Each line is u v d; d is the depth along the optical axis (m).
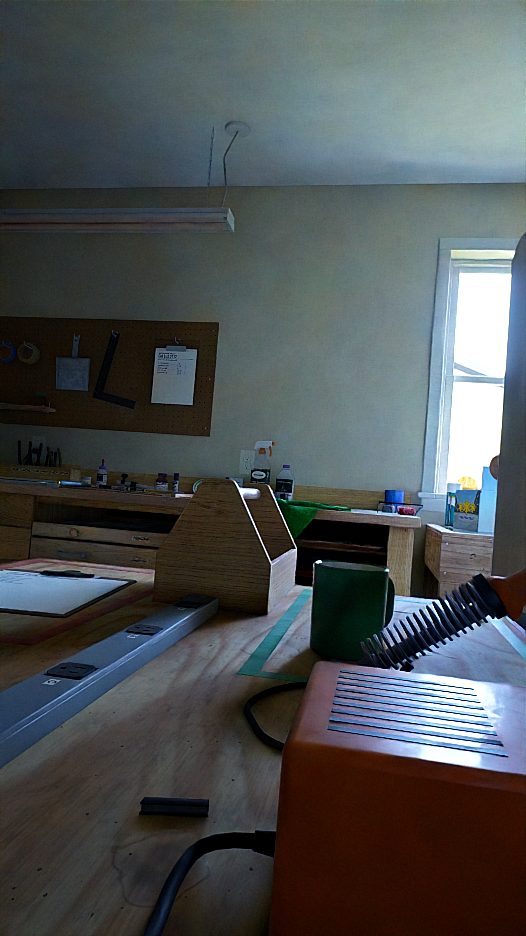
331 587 0.662
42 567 1.141
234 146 2.720
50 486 2.451
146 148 2.793
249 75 2.245
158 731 0.434
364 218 2.952
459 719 0.258
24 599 0.824
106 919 0.245
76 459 3.157
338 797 0.216
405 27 1.959
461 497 2.475
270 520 1.157
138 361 3.096
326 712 0.254
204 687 0.536
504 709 0.276
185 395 3.000
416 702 0.276
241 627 0.779
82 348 3.155
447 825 0.209
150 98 2.426
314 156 2.749
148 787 0.354
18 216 2.647
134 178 3.080
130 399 3.094
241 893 0.267
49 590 0.902
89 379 3.139
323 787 0.217
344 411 2.923
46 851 0.286
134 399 3.090
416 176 2.850
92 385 3.134
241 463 2.996
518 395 1.498
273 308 3.010
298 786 0.219
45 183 3.209
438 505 2.810
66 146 2.830
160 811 0.326
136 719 0.452
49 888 0.261
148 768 0.377
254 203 3.055
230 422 3.020
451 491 2.618
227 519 0.884
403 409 2.874
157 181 3.092
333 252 2.971
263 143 2.678
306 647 0.704
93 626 0.723
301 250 3.000
